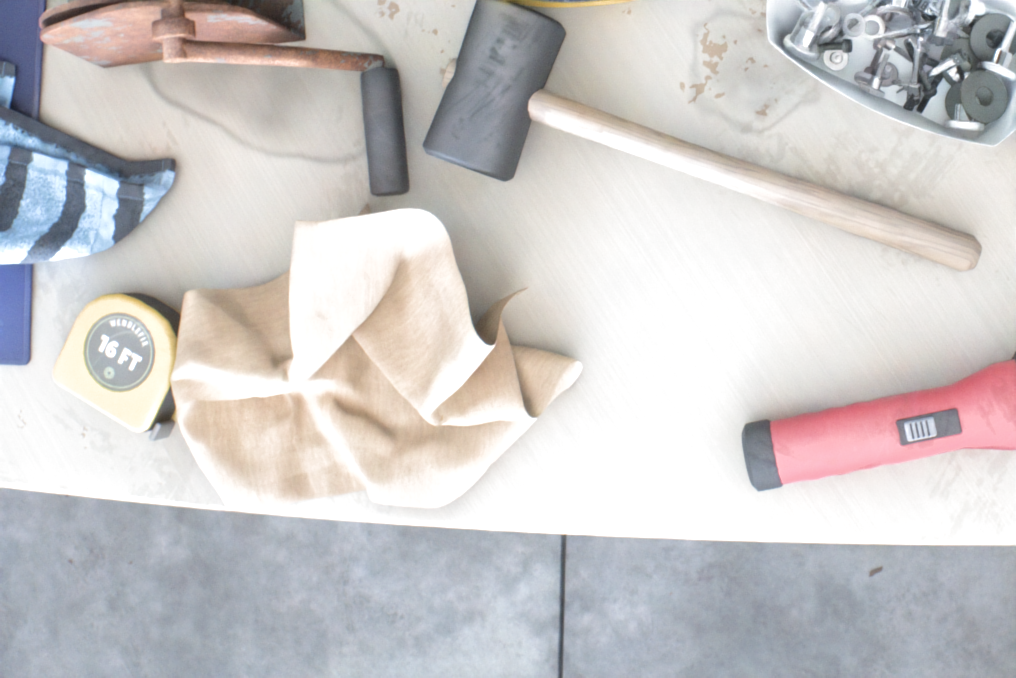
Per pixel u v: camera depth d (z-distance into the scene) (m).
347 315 0.782
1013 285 0.825
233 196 0.832
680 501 0.806
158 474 0.806
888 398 0.785
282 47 0.761
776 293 0.824
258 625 1.529
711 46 0.846
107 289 0.823
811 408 0.814
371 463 0.784
